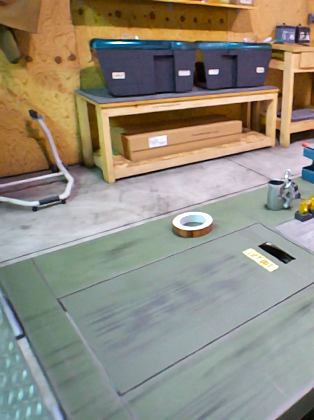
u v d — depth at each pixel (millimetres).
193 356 717
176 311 820
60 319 775
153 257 990
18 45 2333
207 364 703
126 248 1017
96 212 2297
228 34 3506
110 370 676
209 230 1119
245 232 1137
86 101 2805
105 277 904
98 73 2607
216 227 1151
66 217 2219
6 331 762
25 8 2278
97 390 639
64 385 643
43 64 2592
